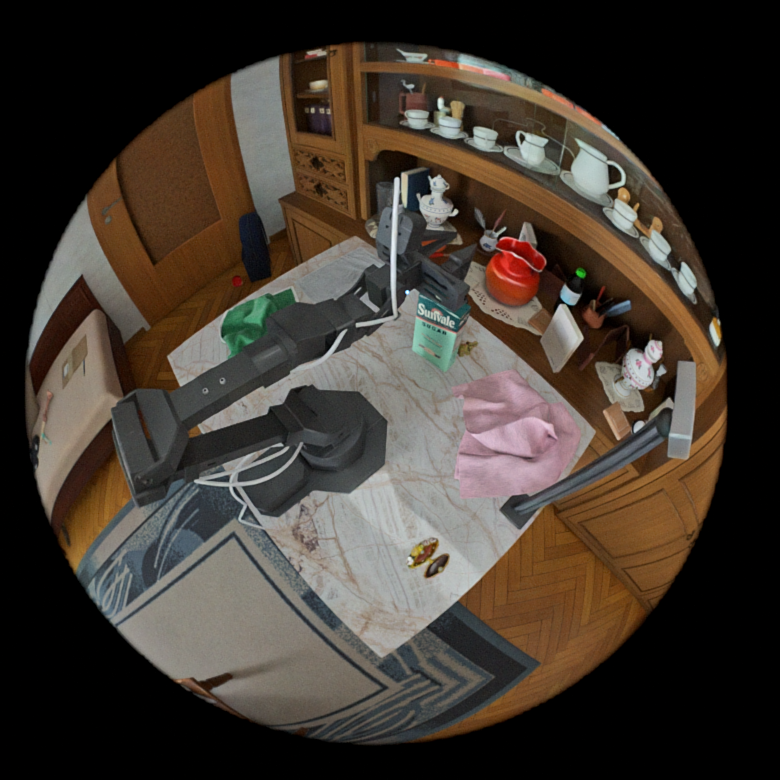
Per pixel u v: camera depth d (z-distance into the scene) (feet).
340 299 1.297
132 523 4.049
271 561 3.954
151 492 0.872
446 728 2.349
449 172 3.513
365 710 2.750
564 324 2.534
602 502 2.975
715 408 1.209
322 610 3.638
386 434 2.067
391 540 1.792
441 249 3.514
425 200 3.439
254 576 3.836
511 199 3.154
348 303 1.274
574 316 3.192
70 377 3.496
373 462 1.985
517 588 3.683
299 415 1.557
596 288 3.030
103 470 4.479
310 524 1.840
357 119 2.653
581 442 2.020
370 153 3.006
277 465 1.831
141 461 0.810
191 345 2.483
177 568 3.782
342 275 2.774
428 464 2.002
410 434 2.097
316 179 3.882
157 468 0.819
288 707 2.686
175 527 4.101
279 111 4.366
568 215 1.929
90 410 3.236
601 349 2.983
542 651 3.073
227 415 2.178
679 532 1.829
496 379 2.264
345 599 1.624
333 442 1.655
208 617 3.445
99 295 4.372
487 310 3.196
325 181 3.807
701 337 1.345
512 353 2.371
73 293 3.578
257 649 3.266
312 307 1.236
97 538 3.777
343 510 1.880
